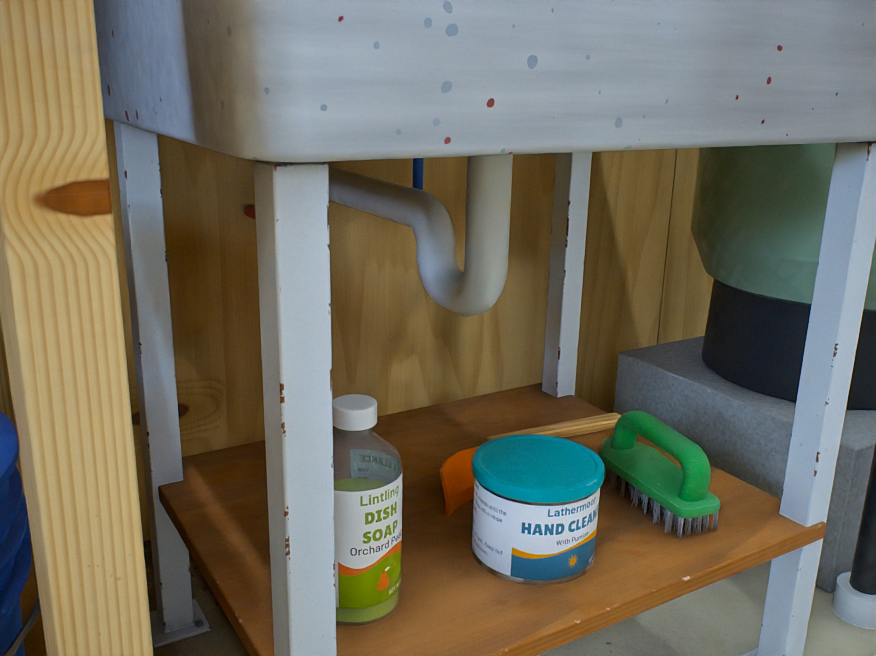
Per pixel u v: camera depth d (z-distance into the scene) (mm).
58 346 341
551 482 697
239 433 1097
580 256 1075
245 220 1027
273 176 445
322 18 415
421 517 810
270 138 427
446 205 1170
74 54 317
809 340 778
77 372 348
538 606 679
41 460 349
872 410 1067
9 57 306
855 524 998
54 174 324
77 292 340
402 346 1193
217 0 420
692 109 564
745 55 574
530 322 1304
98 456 361
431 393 1241
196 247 1004
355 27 425
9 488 502
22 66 309
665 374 1192
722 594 1006
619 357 1269
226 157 995
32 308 332
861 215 723
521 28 476
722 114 580
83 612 376
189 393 1047
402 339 1190
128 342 992
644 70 532
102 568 376
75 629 376
